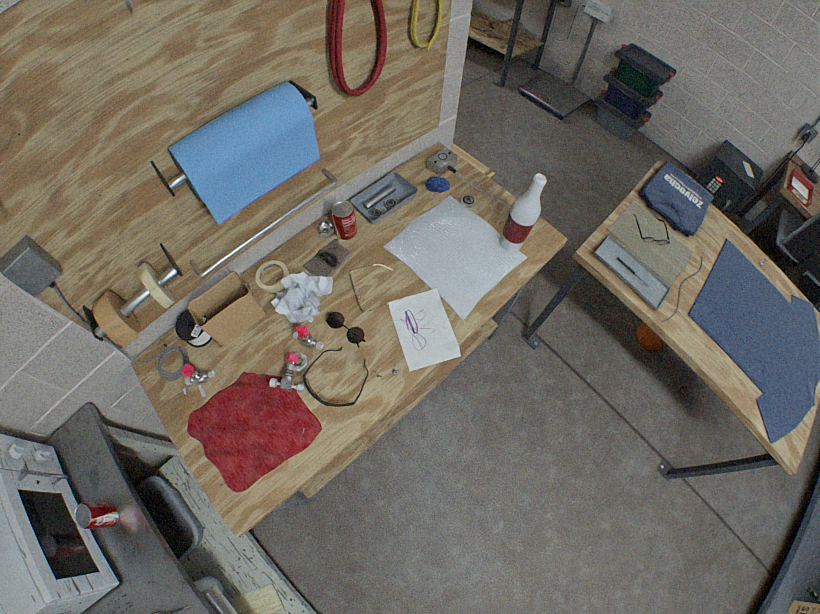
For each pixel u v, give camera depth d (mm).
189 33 523
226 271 1086
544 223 1224
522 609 1415
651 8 2044
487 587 1468
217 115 689
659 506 1596
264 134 653
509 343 1993
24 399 747
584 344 1991
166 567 755
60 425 910
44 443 865
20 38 322
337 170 1087
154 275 758
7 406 707
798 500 1514
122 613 682
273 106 649
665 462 1695
